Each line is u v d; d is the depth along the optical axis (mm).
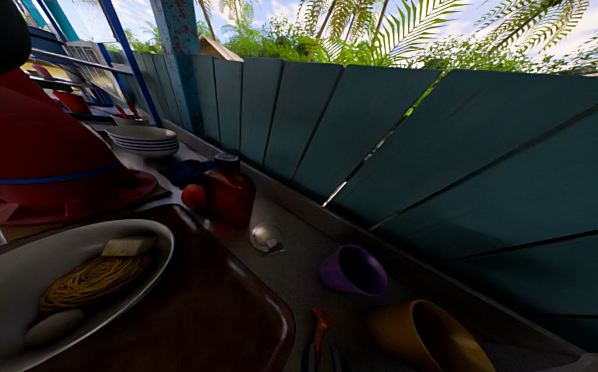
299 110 272
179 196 322
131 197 262
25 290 135
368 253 205
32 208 201
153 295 165
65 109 599
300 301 195
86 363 119
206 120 510
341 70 205
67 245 160
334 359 112
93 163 211
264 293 185
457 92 151
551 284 178
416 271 222
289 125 303
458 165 177
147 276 172
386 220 282
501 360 164
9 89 145
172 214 269
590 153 124
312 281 223
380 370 155
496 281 212
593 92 112
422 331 171
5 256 128
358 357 160
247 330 157
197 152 560
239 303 176
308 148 301
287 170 375
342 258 239
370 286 183
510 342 188
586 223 142
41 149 167
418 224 240
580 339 186
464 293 193
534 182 149
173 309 159
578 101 117
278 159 376
